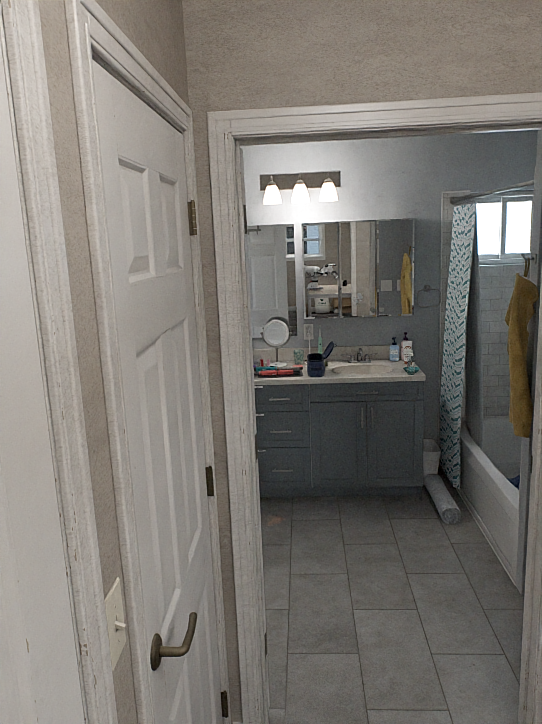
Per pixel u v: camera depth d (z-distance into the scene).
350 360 4.185
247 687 2.015
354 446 3.881
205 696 1.643
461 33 1.573
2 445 0.585
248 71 1.624
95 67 0.890
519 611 2.757
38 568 0.655
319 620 2.755
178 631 1.329
